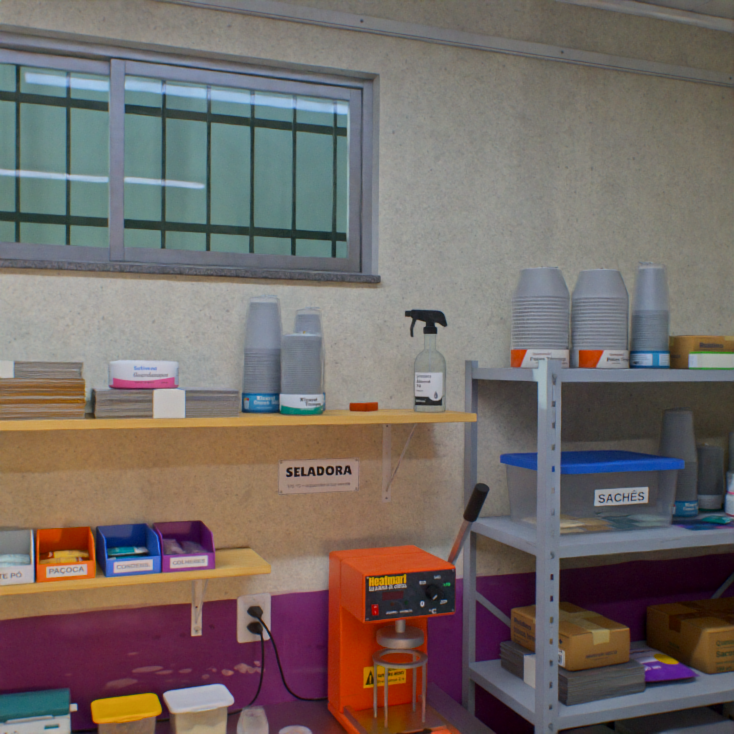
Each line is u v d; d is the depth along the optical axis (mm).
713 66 2488
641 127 2403
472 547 2224
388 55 2134
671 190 2443
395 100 2143
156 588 1956
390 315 2147
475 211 2226
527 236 2281
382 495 2144
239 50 2004
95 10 1890
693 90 2464
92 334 1899
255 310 1924
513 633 2183
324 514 2094
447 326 2203
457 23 2199
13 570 1668
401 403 2161
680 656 2231
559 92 2308
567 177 2321
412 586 1819
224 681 2014
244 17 2006
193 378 1978
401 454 2053
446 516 2210
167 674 1968
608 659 2016
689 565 2486
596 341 2064
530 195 2282
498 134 2246
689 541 2002
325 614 2099
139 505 1940
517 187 2268
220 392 1770
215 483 2000
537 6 2281
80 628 1899
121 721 1733
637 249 2405
